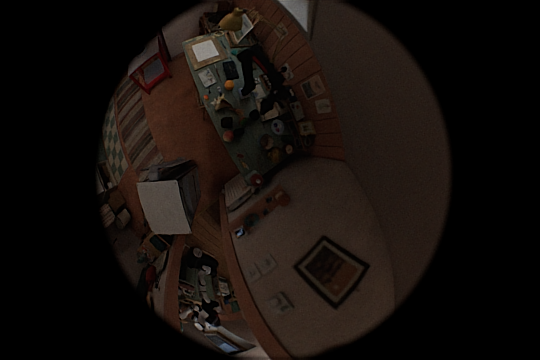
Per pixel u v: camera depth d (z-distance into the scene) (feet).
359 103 0.896
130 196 1.661
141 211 2.173
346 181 1.968
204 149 4.007
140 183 0.989
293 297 0.729
